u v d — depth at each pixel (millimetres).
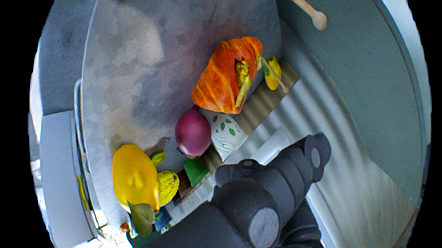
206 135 234
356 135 373
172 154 362
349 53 204
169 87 173
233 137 275
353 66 215
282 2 341
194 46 153
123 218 405
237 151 615
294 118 502
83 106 69
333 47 262
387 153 165
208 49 177
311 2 215
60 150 258
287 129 507
